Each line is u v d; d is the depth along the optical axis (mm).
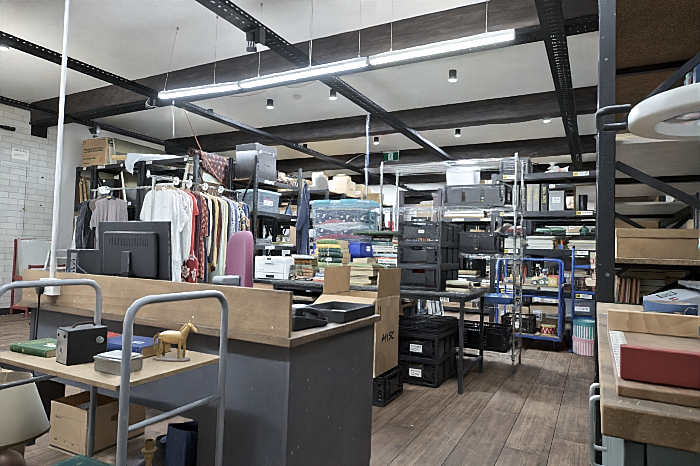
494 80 5240
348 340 1959
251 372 1656
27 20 4152
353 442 2008
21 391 1708
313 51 4348
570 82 4315
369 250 4977
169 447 1879
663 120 511
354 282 3934
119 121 7498
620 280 2389
